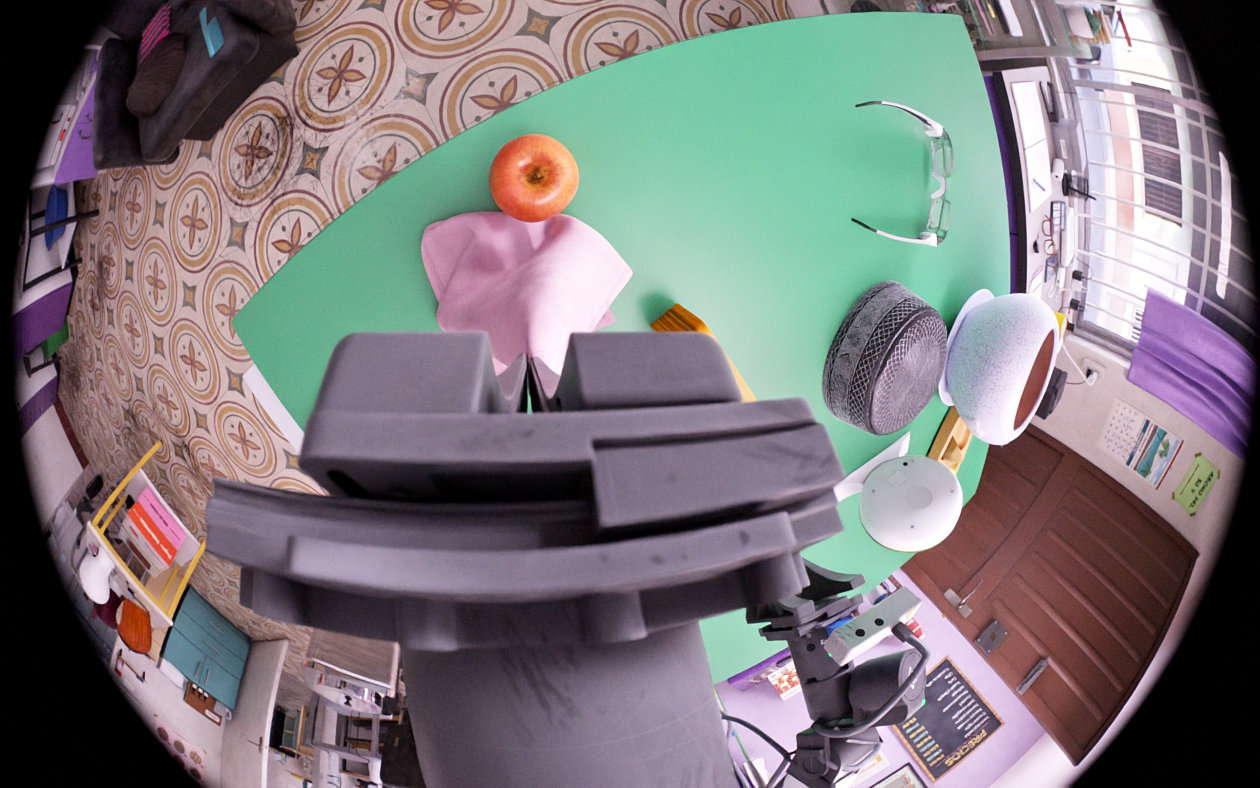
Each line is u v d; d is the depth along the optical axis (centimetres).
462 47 83.6
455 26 80.3
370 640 93.4
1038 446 108.7
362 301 27.1
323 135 79.9
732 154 31.1
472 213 25.7
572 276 20.7
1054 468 94.9
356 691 71.5
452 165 25.9
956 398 44.5
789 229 34.9
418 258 27.5
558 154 23.0
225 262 79.3
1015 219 63.2
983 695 93.4
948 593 90.1
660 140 29.3
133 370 66.9
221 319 83.9
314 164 82.0
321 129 78.9
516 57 89.1
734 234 33.7
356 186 89.0
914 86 32.8
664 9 92.9
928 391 39.0
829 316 39.6
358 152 85.7
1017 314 34.4
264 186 77.6
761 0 97.0
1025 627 57.0
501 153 22.8
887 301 37.6
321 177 84.2
